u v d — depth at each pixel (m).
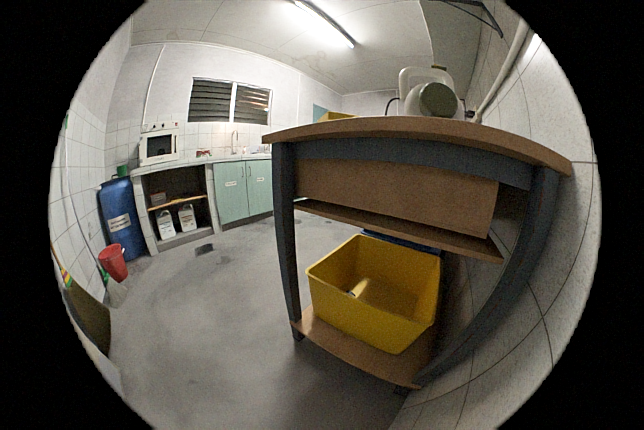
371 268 0.750
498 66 0.114
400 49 1.385
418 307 0.502
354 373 0.407
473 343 0.139
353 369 0.426
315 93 2.897
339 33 1.208
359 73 2.407
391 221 0.302
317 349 0.526
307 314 0.556
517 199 0.177
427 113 0.239
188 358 0.313
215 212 1.462
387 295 0.641
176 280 0.751
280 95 2.284
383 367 0.321
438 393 0.138
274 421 0.180
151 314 0.411
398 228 0.269
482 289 0.257
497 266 0.220
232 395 0.240
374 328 0.375
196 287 0.756
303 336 0.579
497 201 0.289
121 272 0.469
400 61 1.712
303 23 1.035
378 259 0.720
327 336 0.459
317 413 0.236
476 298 0.270
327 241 1.514
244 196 1.699
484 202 0.168
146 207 0.856
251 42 1.265
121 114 0.475
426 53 1.267
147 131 0.717
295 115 2.678
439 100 0.203
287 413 0.224
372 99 3.185
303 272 1.063
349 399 0.293
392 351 0.356
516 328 0.068
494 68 0.139
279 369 0.412
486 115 0.324
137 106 0.634
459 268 0.534
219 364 0.357
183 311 0.549
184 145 1.373
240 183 1.623
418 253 0.596
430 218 0.234
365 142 0.249
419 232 0.251
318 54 1.818
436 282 0.407
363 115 3.455
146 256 0.861
